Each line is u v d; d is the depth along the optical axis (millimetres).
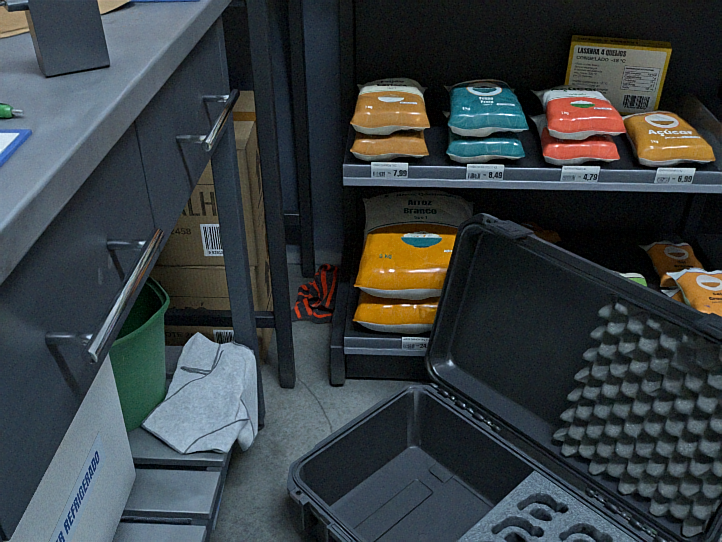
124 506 1009
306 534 1225
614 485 1105
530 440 1195
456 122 1230
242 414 1162
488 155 1261
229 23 1566
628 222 1753
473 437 1247
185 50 763
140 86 632
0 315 452
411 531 1225
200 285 1467
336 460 1228
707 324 919
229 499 1286
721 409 987
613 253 1684
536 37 1513
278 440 1402
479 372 1304
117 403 966
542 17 1489
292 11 1482
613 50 1409
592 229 1769
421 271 1342
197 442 1091
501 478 1230
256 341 1316
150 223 726
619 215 1744
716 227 1749
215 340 1549
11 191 451
